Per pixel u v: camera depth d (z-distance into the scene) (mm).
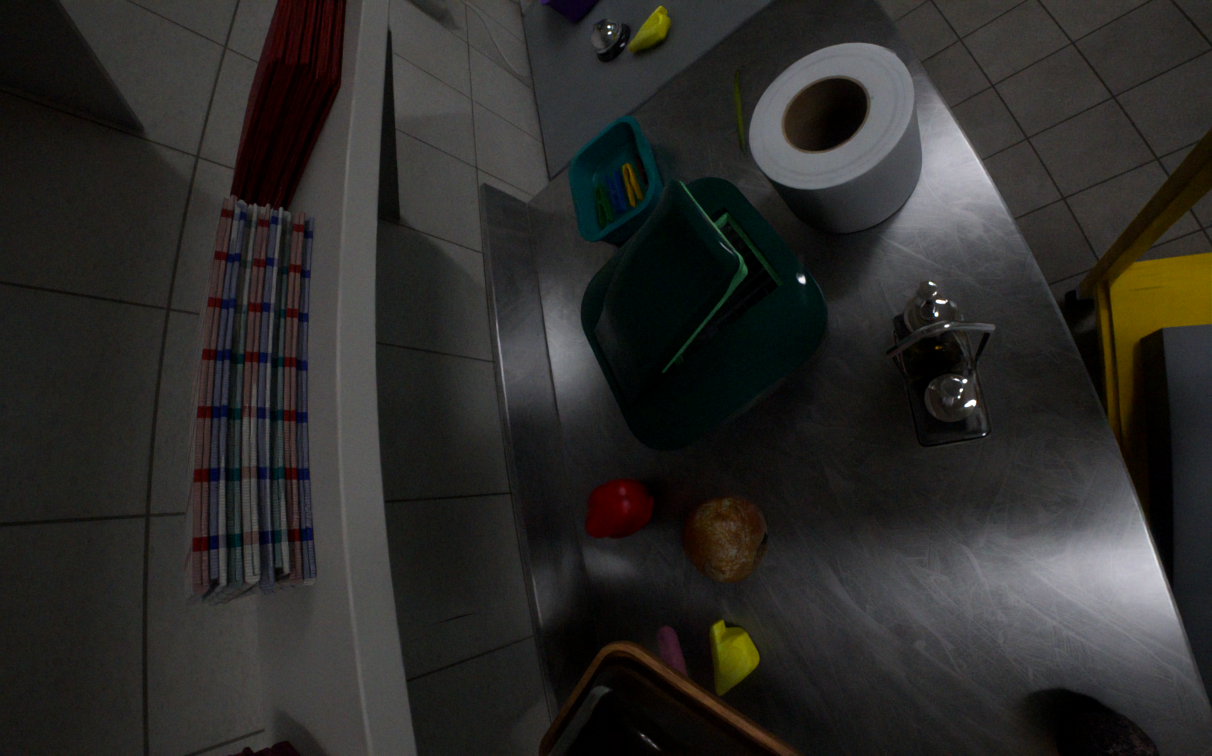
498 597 544
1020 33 953
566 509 660
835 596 422
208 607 320
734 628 479
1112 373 707
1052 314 320
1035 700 303
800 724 427
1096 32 848
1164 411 598
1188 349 572
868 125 333
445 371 592
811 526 446
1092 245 862
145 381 330
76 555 267
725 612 500
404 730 174
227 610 330
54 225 302
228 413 204
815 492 447
